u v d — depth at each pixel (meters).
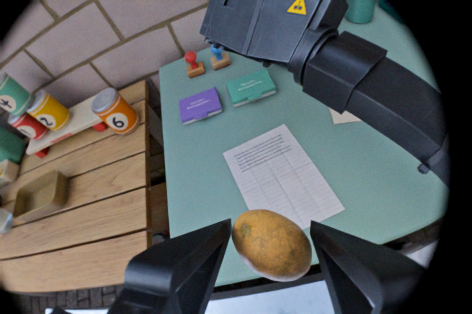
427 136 0.093
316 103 0.384
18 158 0.637
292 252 0.108
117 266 0.375
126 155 0.500
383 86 0.112
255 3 0.149
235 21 0.165
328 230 0.104
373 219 0.270
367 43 0.124
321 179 0.317
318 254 0.112
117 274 0.367
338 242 0.087
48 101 0.506
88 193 0.482
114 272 0.371
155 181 1.205
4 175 0.578
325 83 0.128
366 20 0.436
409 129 0.101
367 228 0.268
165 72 0.576
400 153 0.296
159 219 0.956
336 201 0.296
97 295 1.076
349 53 0.121
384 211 0.269
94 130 0.588
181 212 0.365
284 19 0.137
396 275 0.053
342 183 0.306
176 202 0.377
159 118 0.795
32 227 0.492
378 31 0.421
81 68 0.568
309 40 0.127
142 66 0.605
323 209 0.297
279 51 0.145
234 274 0.294
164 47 0.568
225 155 0.390
